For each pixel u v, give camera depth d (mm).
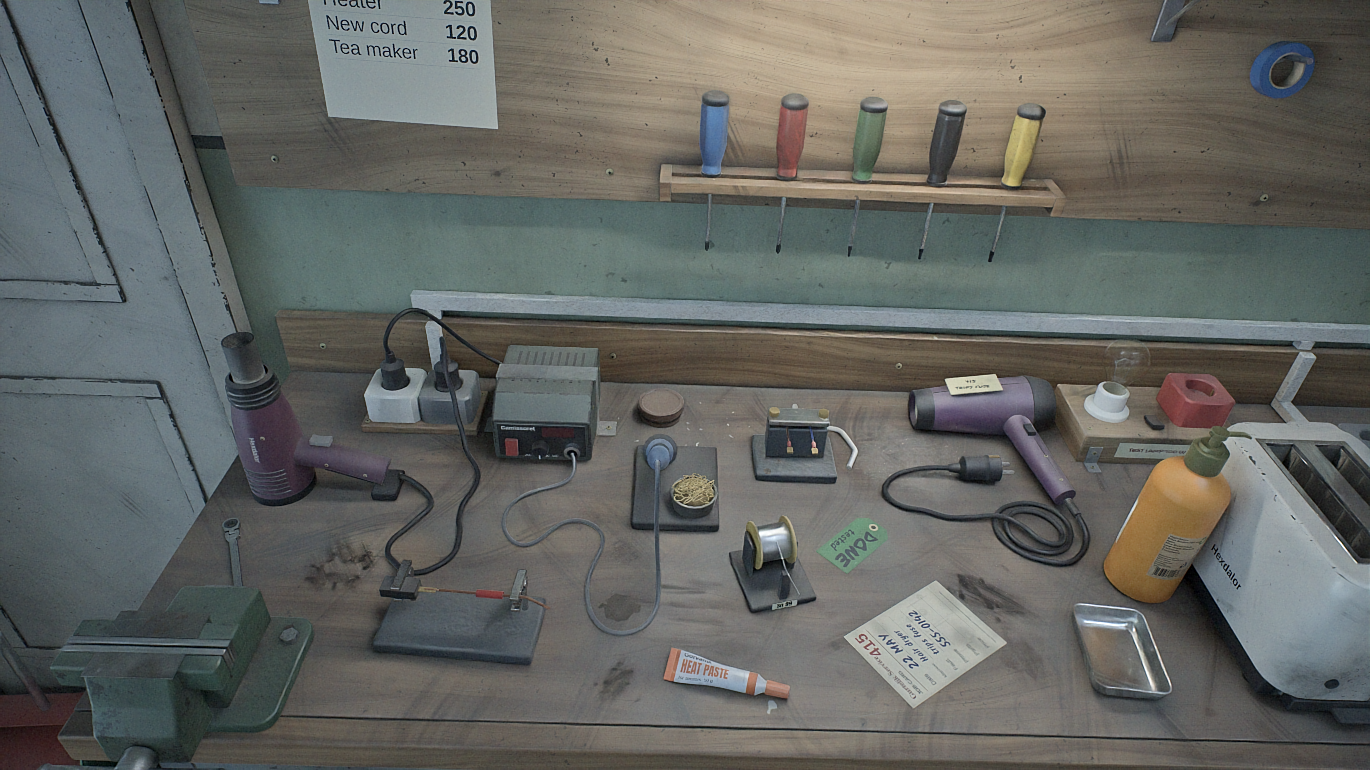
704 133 1039
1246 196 1131
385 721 850
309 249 1210
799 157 1061
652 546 1050
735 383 1316
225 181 1150
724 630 954
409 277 1236
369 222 1184
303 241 1202
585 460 1171
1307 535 852
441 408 1185
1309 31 1008
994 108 1063
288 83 1048
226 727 828
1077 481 1176
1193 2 946
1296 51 1001
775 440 1153
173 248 1159
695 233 1192
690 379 1312
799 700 887
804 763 845
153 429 1365
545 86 1049
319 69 1038
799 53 1025
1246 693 915
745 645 939
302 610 953
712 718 867
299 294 1253
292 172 1116
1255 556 913
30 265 1190
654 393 1258
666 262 1219
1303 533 856
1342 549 835
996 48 1021
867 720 872
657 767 851
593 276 1233
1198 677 929
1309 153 1096
